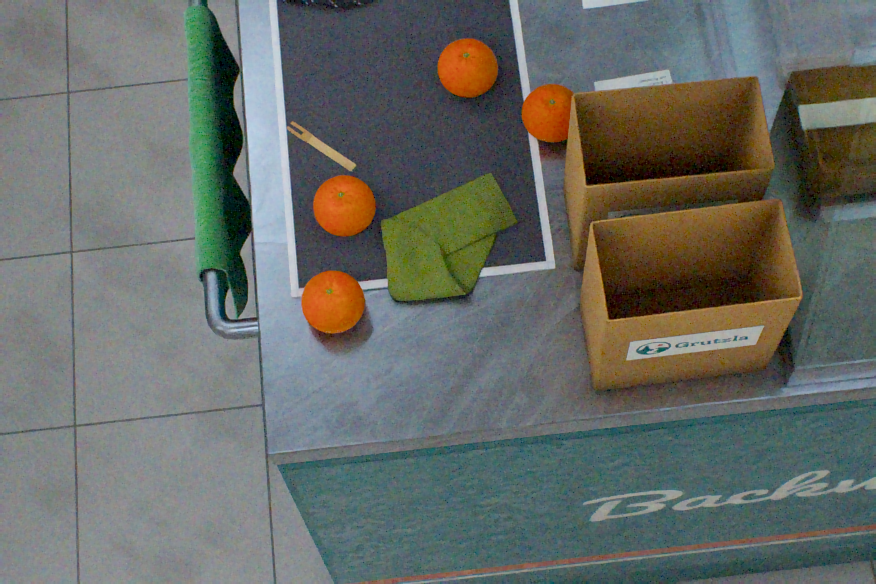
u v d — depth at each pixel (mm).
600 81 1612
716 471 1720
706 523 1962
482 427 1482
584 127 1454
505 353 1509
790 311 1343
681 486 1767
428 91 1612
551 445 1552
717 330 1367
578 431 1520
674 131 1479
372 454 1519
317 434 1486
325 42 1637
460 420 1486
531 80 1616
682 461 1664
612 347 1376
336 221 1521
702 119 1461
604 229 1364
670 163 1543
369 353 1513
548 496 1745
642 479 1718
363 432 1485
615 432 1534
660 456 1635
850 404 1529
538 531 1904
